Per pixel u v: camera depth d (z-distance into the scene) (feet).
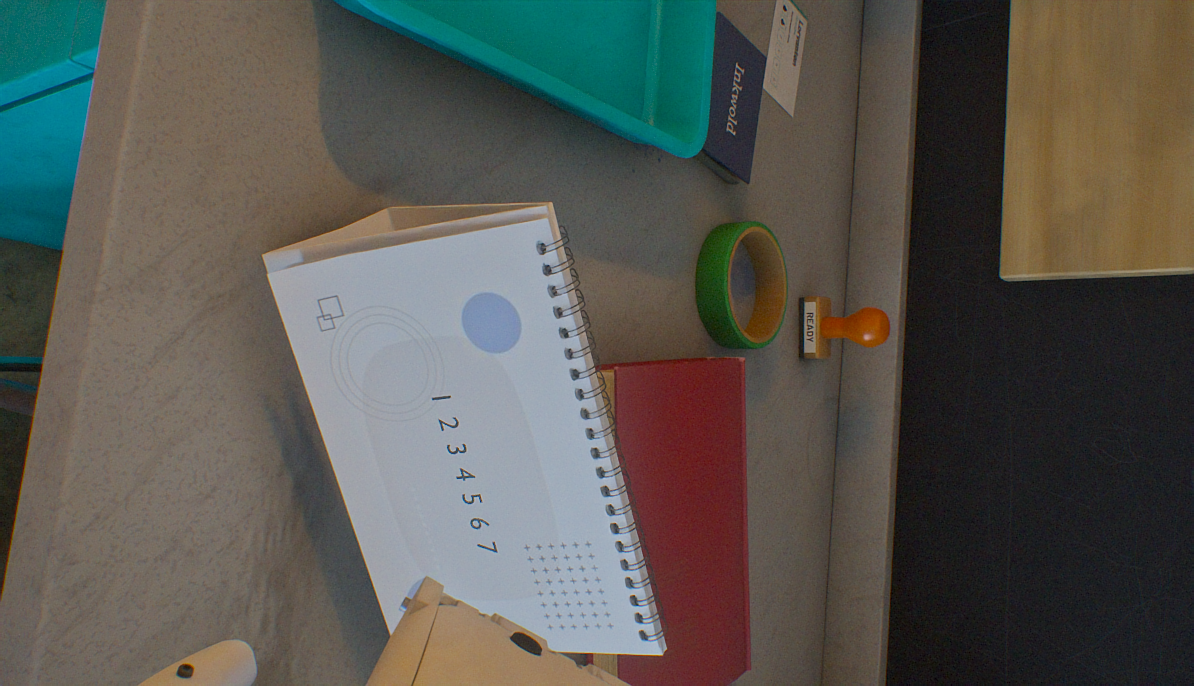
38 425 1.253
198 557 1.313
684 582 1.977
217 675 0.582
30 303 3.898
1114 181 2.459
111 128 1.271
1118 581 2.350
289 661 1.418
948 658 2.557
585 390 1.266
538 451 1.318
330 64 1.485
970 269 2.695
